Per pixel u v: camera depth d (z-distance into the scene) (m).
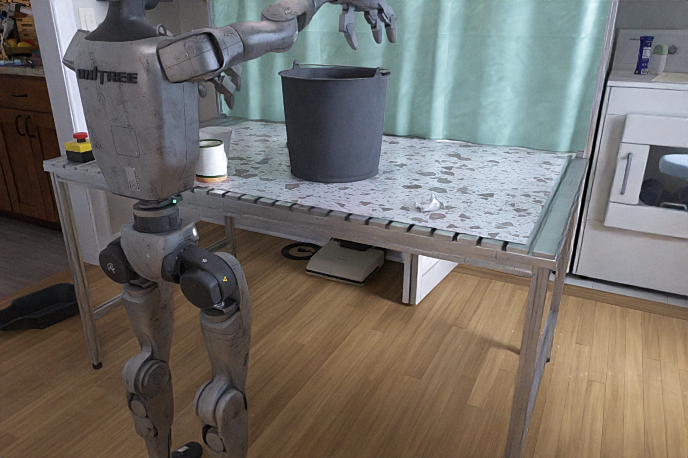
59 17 2.220
